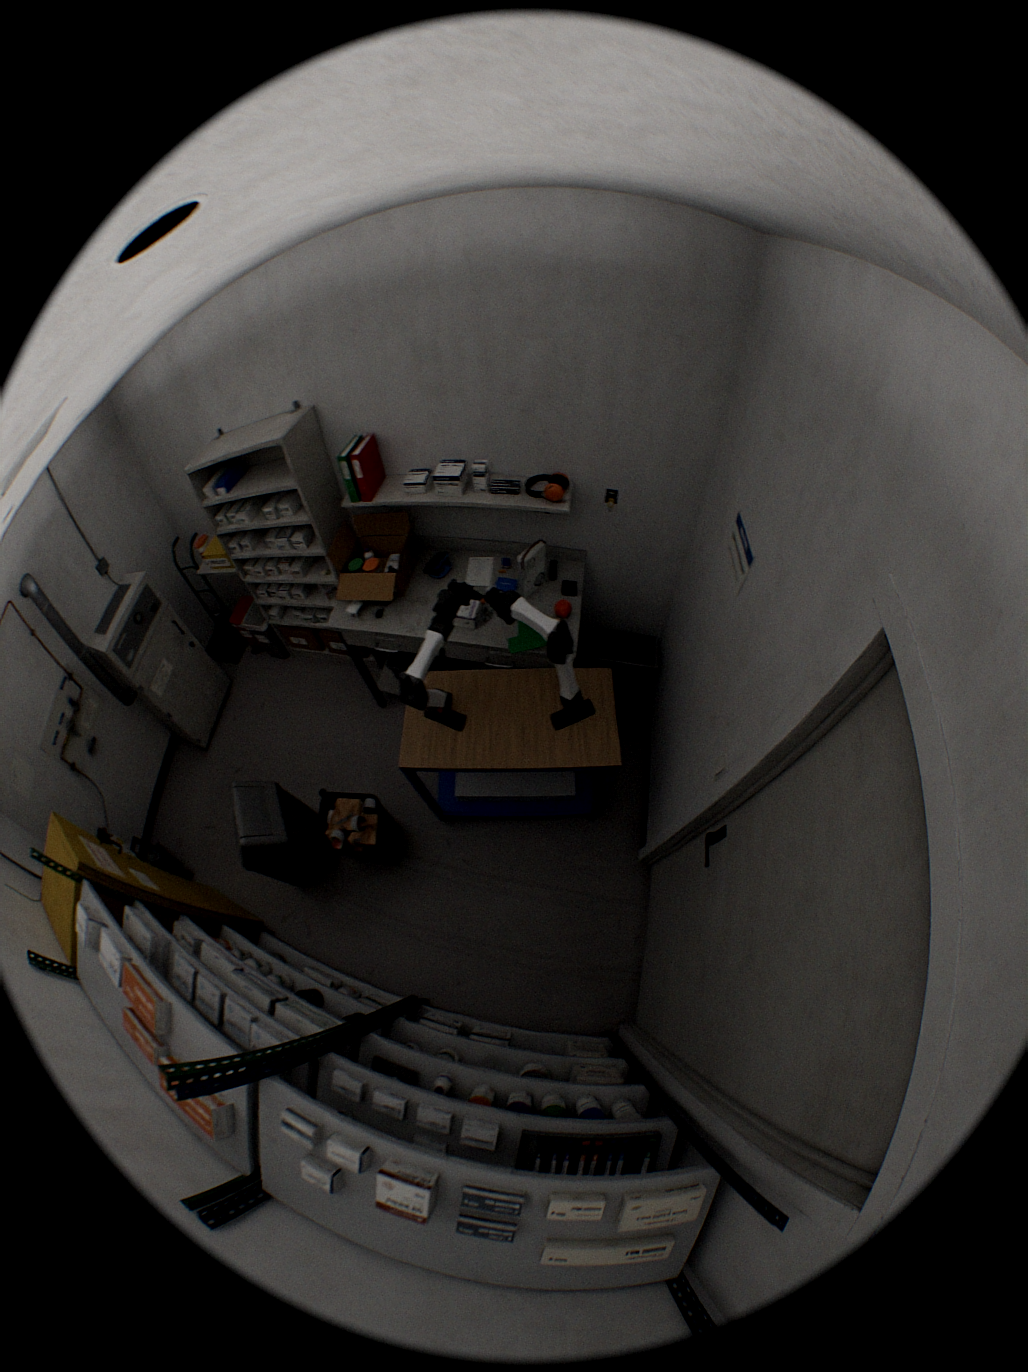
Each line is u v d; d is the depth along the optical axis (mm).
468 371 1393
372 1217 329
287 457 1448
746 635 1186
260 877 2164
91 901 578
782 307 696
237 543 1978
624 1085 1006
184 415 1410
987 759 226
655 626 2503
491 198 753
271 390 1413
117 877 861
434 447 1727
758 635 1092
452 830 2386
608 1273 239
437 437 1680
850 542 605
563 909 2158
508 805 2311
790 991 650
